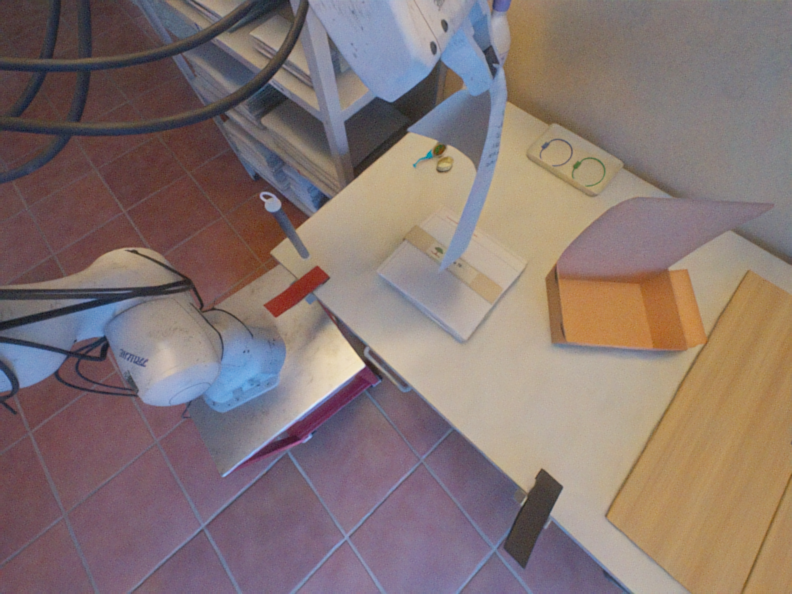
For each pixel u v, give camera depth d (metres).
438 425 1.323
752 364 0.548
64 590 1.145
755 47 0.483
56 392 1.392
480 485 1.243
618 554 0.467
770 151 0.554
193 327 0.406
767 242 0.655
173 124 0.126
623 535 0.475
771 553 0.454
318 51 0.547
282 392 0.715
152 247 1.645
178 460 1.290
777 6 0.444
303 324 0.771
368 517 1.212
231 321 0.545
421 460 1.279
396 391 1.373
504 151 0.741
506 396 0.548
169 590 1.140
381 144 0.992
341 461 1.280
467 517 1.208
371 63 0.155
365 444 1.301
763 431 0.511
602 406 0.540
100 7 2.391
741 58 0.501
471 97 0.265
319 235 0.668
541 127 0.766
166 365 0.364
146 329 0.373
